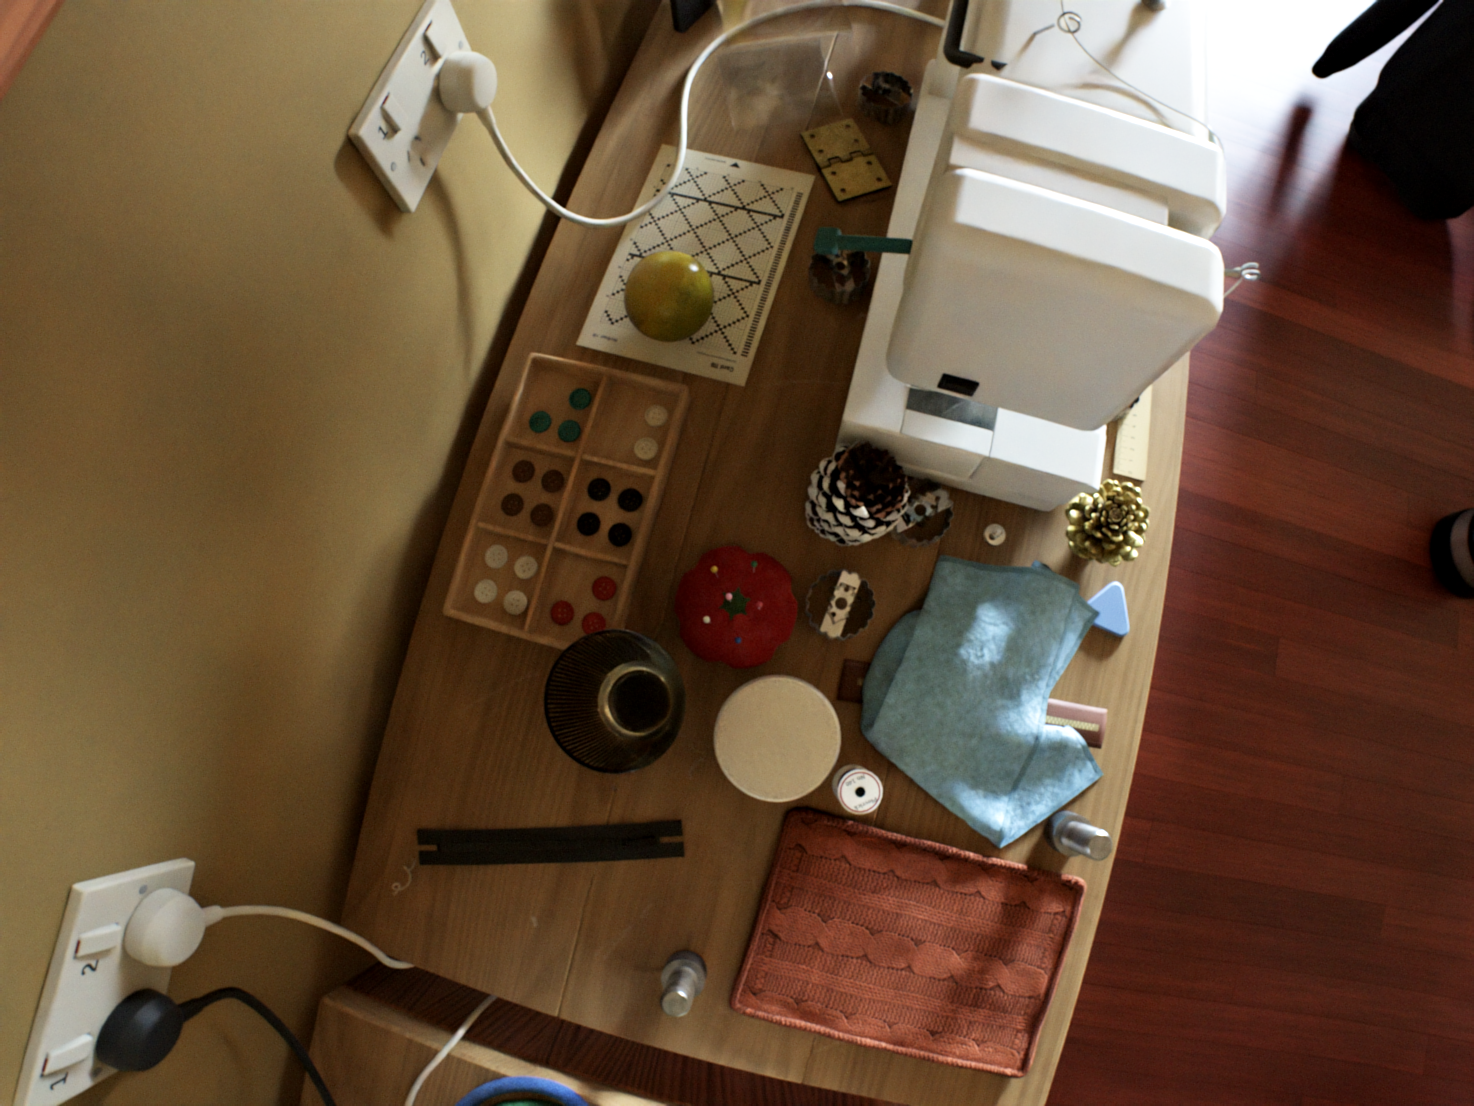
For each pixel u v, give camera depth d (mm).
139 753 311
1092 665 538
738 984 491
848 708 535
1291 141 1485
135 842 315
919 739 516
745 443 573
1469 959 1144
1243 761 1229
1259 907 1178
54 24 195
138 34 222
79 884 281
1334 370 1372
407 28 364
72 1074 282
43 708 254
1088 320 300
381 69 357
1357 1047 1121
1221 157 289
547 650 545
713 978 500
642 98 639
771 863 510
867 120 630
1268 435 1345
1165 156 287
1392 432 1345
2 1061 254
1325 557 1297
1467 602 1275
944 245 285
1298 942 1162
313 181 339
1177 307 277
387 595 536
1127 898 1190
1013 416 482
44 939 268
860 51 647
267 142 299
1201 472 1331
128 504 280
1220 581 1292
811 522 534
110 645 284
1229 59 1533
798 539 558
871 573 553
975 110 291
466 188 488
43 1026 266
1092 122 290
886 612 548
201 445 317
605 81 652
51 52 197
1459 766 1214
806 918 501
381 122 363
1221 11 1565
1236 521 1313
